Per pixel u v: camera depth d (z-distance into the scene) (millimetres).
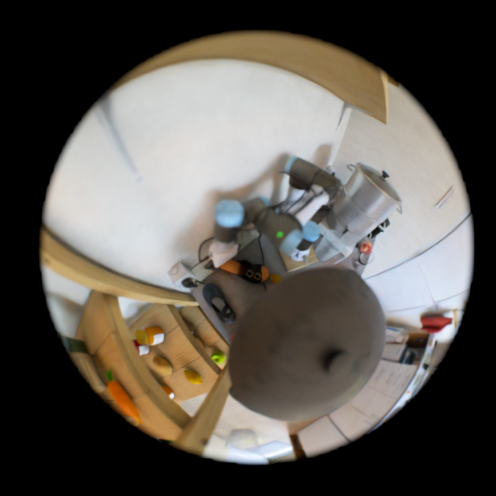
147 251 254
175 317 367
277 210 522
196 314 606
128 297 203
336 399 83
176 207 249
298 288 203
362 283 204
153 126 91
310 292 196
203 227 366
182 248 355
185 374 233
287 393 108
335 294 189
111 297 147
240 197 389
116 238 160
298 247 542
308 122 285
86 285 81
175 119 107
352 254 649
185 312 607
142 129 81
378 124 247
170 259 342
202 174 238
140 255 240
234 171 294
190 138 156
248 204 291
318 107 235
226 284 585
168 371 225
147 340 231
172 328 337
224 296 559
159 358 245
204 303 540
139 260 245
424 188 222
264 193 465
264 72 86
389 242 662
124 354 86
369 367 107
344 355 112
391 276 745
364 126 332
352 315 164
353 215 437
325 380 112
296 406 90
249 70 75
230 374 139
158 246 276
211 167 240
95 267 116
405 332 569
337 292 191
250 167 319
